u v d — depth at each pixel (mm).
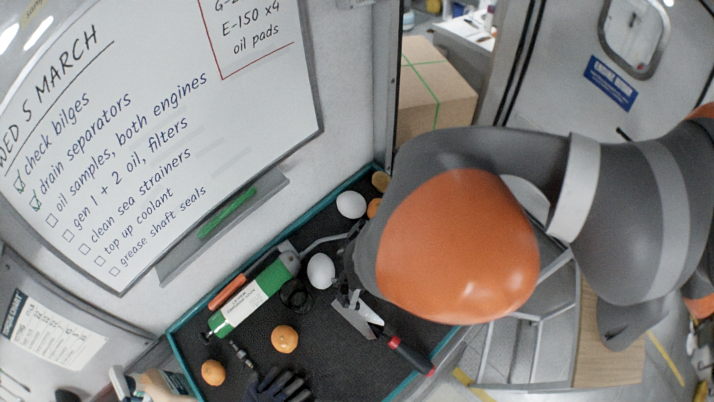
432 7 3722
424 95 1216
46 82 117
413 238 184
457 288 156
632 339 414
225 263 588
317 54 445
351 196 675
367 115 660
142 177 314
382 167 789
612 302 147
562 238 195
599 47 791
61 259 217
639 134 811
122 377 303
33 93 103
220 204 467
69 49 128
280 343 501
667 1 327
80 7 110
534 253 167
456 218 169
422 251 176
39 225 167
